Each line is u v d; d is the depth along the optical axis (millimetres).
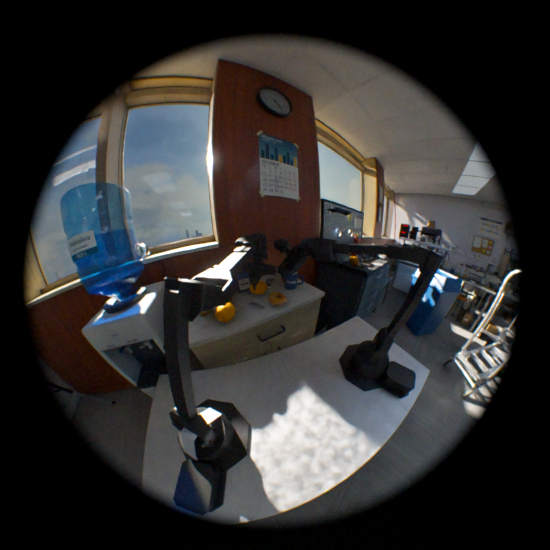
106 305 242
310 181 828
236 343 455
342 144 1098
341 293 979
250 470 108
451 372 388
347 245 276
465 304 1026
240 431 196
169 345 138
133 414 369
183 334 144
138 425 317
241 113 394
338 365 376
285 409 261
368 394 251
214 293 172
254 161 587
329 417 221
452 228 1270
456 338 632
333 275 1016
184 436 110
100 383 360
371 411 200
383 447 245
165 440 126
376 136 748
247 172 600
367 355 316
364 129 712
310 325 694
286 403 278
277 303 523
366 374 291
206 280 228
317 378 344
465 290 1178
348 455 114
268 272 464
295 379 351
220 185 563
